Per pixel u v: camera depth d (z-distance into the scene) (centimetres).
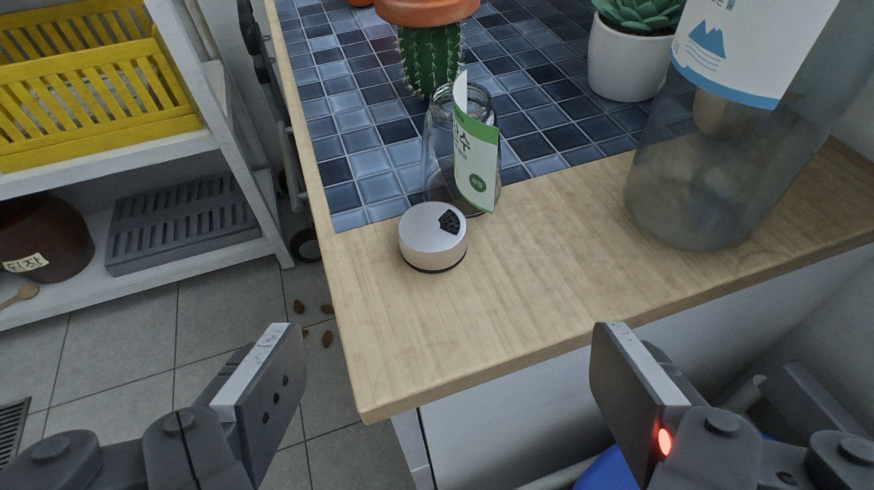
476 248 32.0
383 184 36.8
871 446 7.2
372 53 51.4
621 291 29.0
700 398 9.4
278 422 10.7
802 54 19.3
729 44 20.7
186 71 87.2
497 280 30.1
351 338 27.9
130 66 86.3
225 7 114.8
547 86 45.0
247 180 109.2
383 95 45.5
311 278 133.6
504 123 41.3
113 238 124.6
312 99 45.8
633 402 9.7
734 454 7.3
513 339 27.3
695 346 39.5
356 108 44.3
